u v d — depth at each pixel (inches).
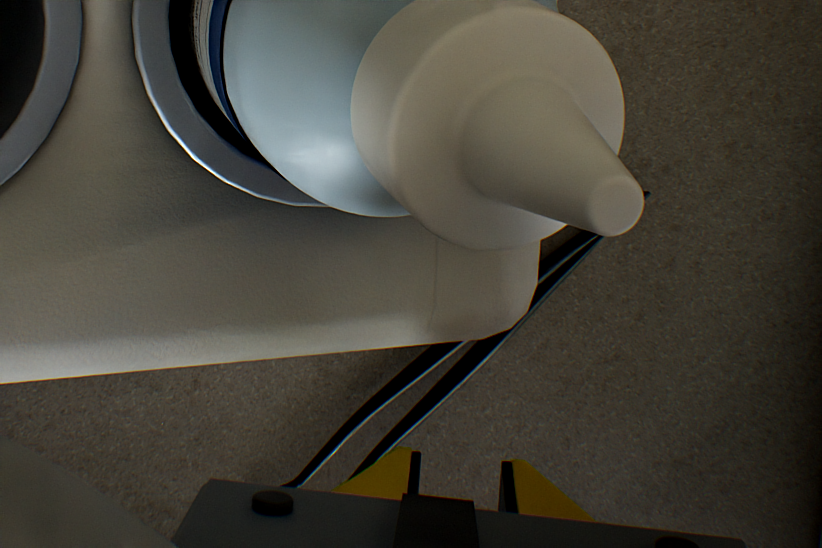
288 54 7.62
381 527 7.55
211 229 9.29
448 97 6.54
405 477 10.27
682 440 16.91
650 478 16.92
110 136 8.97
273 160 8.03
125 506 15.24
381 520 7.66
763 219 16.46
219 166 9.14
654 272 16.25
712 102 15.92
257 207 9.34
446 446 16.09
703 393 16.82
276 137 7.86
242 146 9.41
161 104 8.94
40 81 8.71
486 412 16.12
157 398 15.04
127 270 9.21
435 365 15.34
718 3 15.64
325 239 9.51
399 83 6.59
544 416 16.33
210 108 10.23
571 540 7.55
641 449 16.79
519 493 10.08
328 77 7.48
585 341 16.23
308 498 7.93
